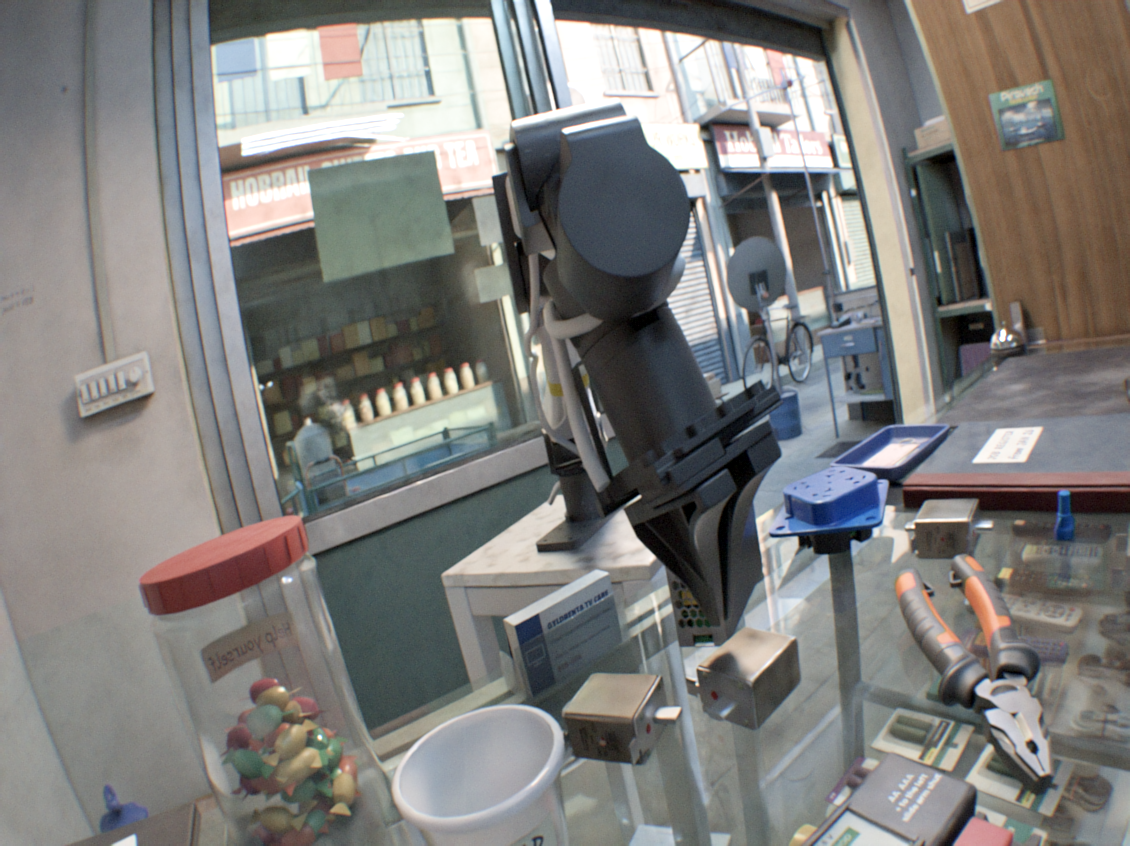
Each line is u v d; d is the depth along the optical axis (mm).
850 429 4772
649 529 353
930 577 2143
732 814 1390
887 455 671
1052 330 978
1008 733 207
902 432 721
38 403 1014
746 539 476
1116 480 346
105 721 1067
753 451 271
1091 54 695
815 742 1542
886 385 4116
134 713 1112
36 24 934
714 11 2592
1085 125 763
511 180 324
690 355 305
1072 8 687
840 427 4942
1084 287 883
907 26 3080
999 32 833
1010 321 1059
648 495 296
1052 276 939
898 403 3310
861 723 734
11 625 943
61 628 1024
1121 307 823
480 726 289
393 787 238
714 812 1420
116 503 1125
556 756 239
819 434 4942
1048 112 818
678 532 334
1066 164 828
